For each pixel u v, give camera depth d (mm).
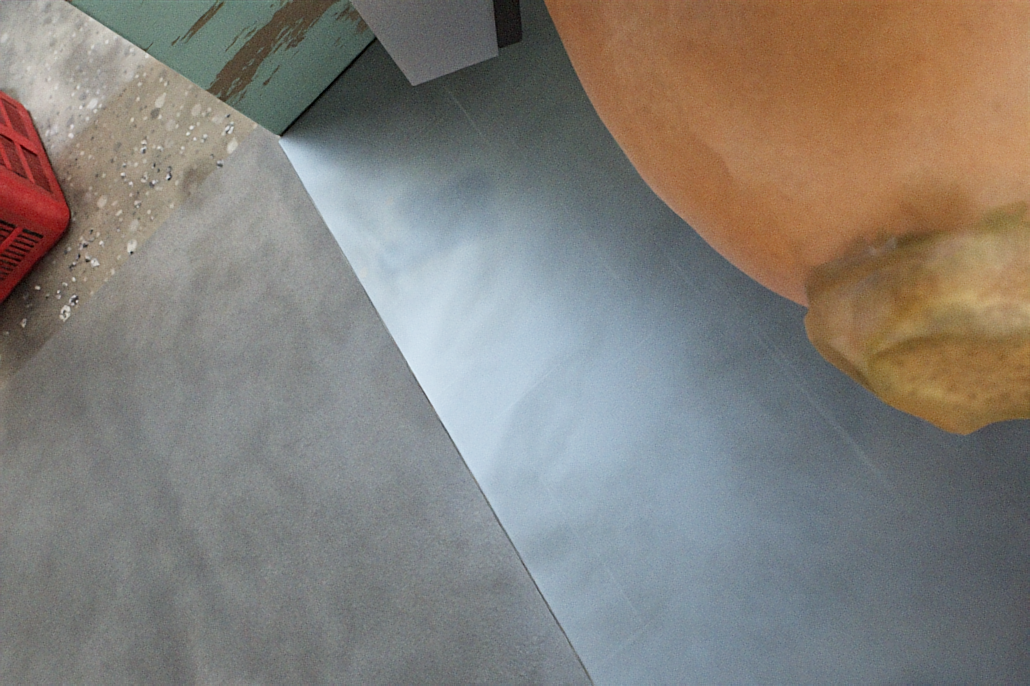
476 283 270
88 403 1603
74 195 1770
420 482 1261
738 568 216
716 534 221
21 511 1610
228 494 1409
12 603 1562
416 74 74
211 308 1526
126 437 1539
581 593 232
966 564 196
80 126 1817
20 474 1636
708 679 213
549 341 254
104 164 1752
